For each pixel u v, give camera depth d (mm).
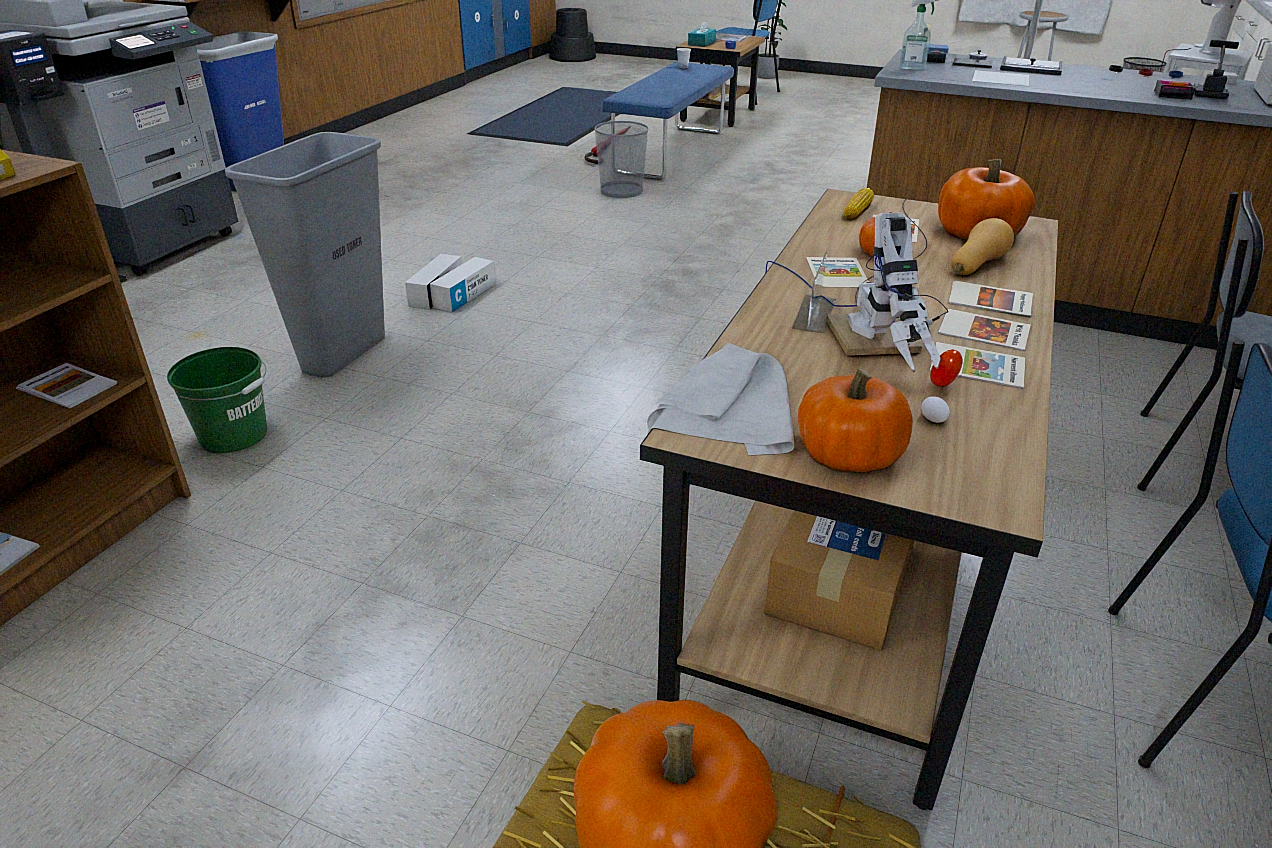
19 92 3341
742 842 1209
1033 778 1868
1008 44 6957
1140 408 3110
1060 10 6696
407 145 5711
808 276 2166
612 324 3614
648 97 5030
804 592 1881
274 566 2396
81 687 2045
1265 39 4950
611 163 5224
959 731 1968
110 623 2215
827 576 1833
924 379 1755
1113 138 3244
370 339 3407
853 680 1808
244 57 4661
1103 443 2925
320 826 1764
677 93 5091
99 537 2417
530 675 2092
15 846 1717
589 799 1260
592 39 7954
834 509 1518
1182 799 1827
